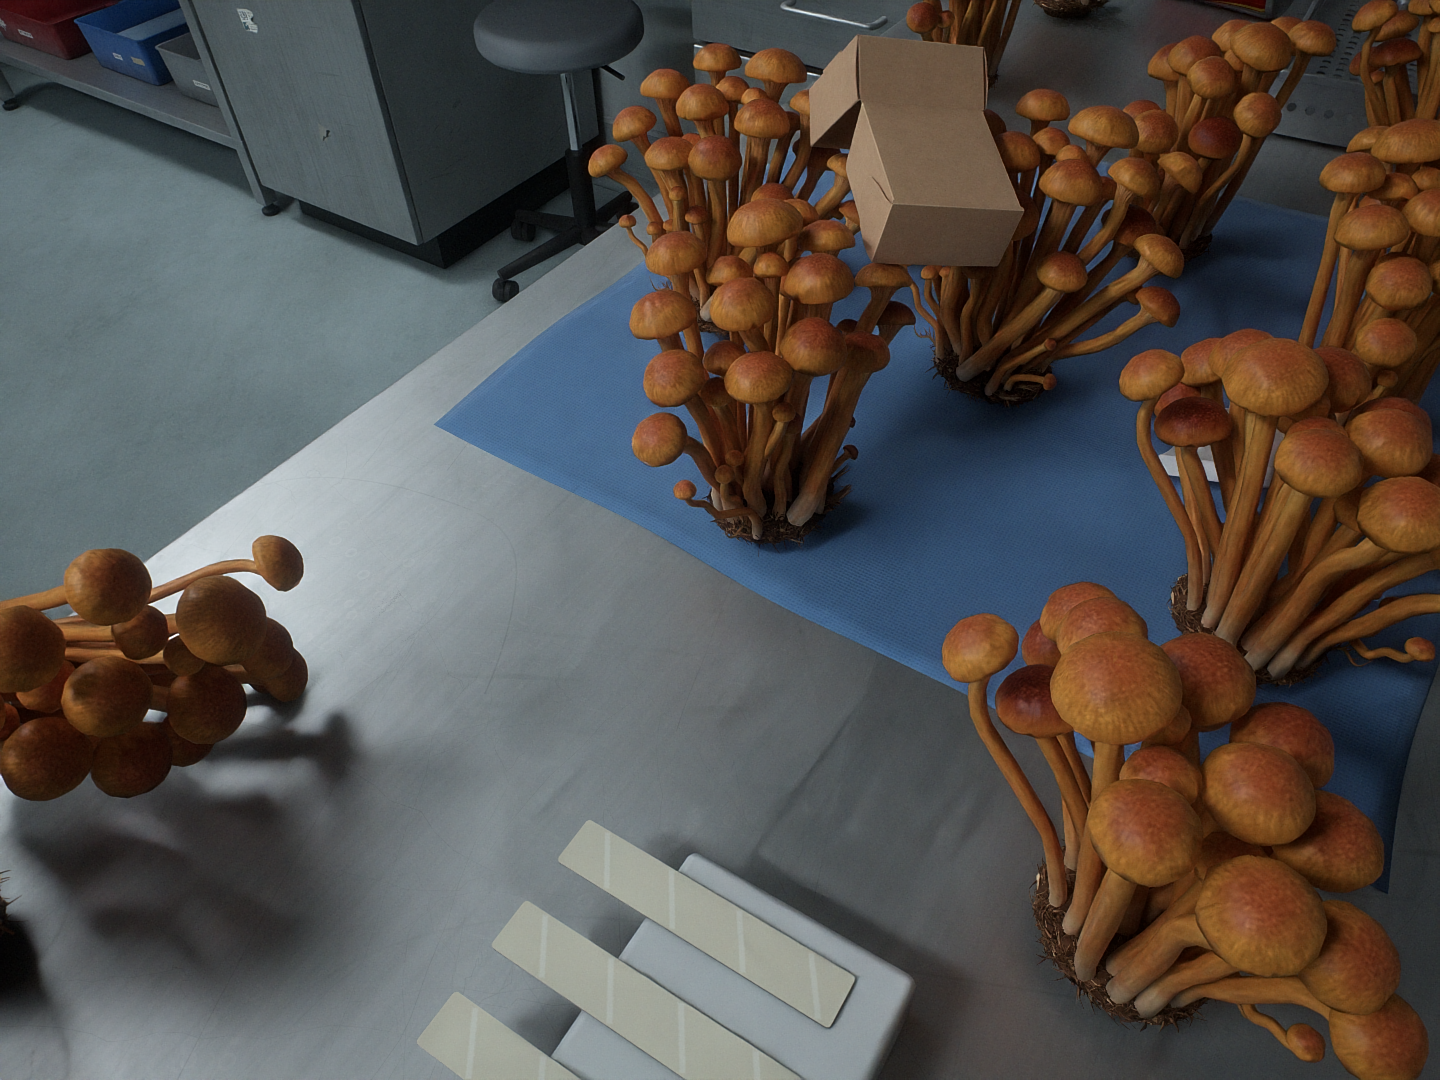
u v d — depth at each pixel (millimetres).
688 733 438
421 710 450
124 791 365
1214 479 509
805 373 422
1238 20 588
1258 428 376
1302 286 653
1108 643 275
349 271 2410
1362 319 497
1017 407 579
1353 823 272
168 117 2566
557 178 2605
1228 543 415
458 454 566
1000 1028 354
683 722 442
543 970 340
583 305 657
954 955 371
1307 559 409
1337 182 463
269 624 398
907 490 536
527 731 441
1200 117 622
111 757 361
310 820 415
